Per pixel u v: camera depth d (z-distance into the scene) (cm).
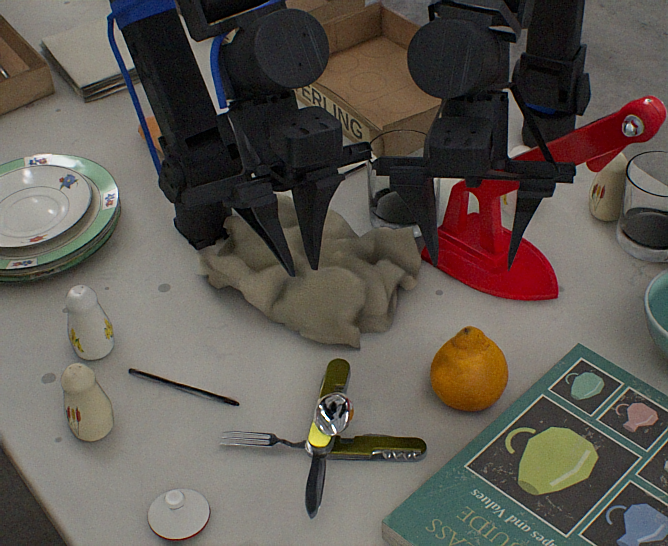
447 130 84.1
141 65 106.7
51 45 145.5
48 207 118.5
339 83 138.7
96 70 140.1
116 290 112.3
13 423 99.4
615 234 115.5
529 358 102.8
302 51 81.9
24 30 154.7
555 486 88.5
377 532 89.2
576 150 94.8
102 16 156.2
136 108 112.3
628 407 94.3
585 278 110.6
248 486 93.2
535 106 122.2
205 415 99.4
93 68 140.6
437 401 99.4
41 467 95.4
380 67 141.1
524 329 105.7
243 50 82.4
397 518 87.0
